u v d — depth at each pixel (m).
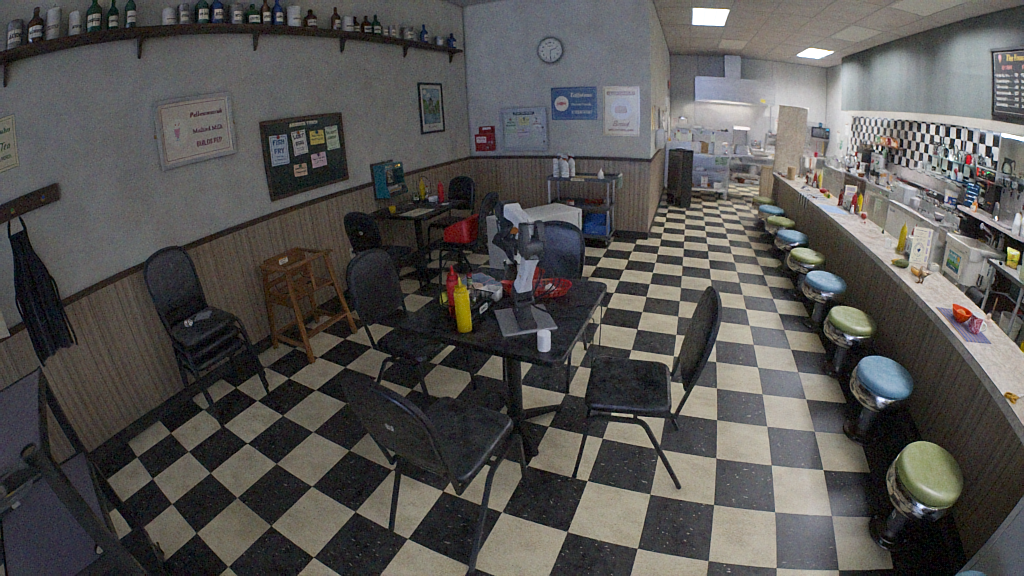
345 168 3.533
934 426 1.313
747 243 4.827
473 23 4.886
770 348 2.616
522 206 5.627
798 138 5.360
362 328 3.249
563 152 5.112
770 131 8.550
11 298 1.050
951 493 0.785
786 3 3.649
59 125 1.219
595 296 1.910
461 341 1.591
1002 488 0.641
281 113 2.785
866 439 1.616
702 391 2.283
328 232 3.467
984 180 2.168
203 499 1.517
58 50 1.059
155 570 0.921
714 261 4.282
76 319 1.479
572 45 4.530
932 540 0.918
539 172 5.342
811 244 4.077
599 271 4.168
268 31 2.404
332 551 1.382
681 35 6.574
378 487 1.744
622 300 3.517
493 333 1.638
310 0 2.738
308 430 2.099
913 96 3.448
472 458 1.363
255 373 2.619
